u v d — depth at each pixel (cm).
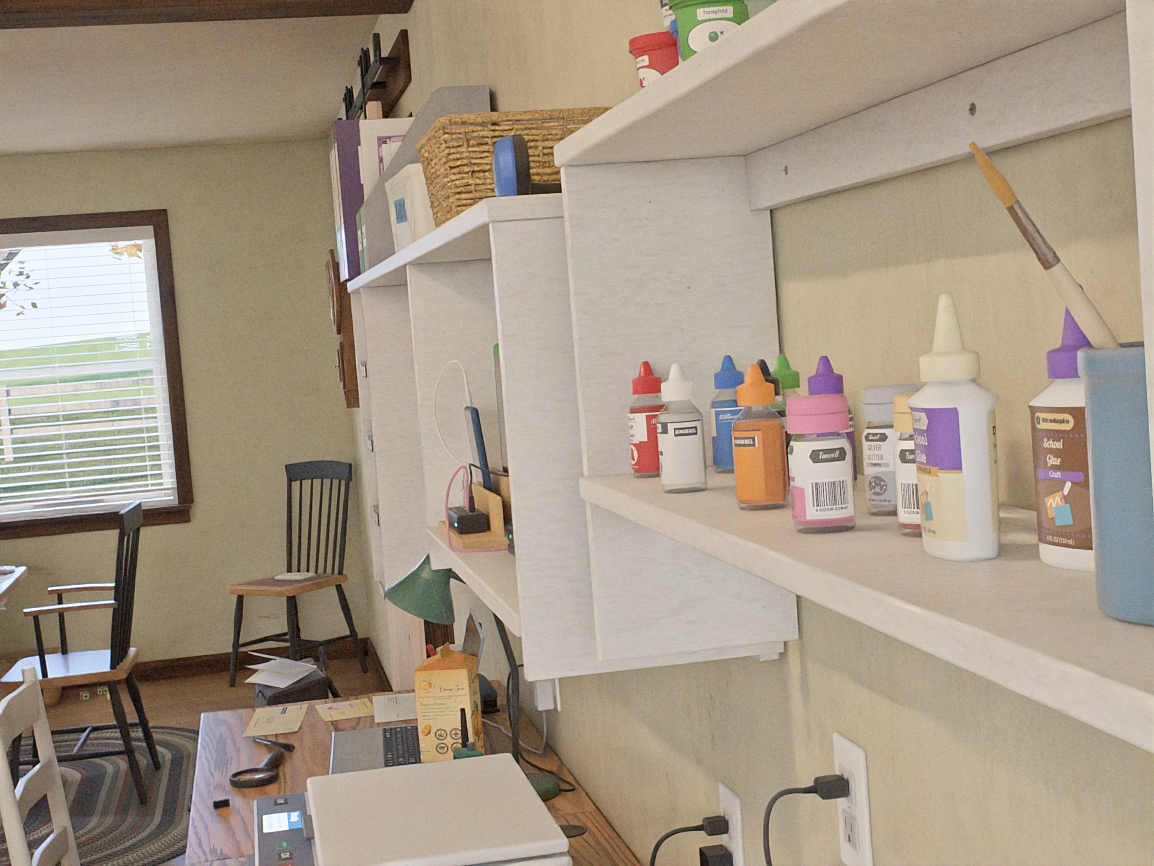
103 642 790.4
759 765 173.9
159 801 576.0
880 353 131.1
